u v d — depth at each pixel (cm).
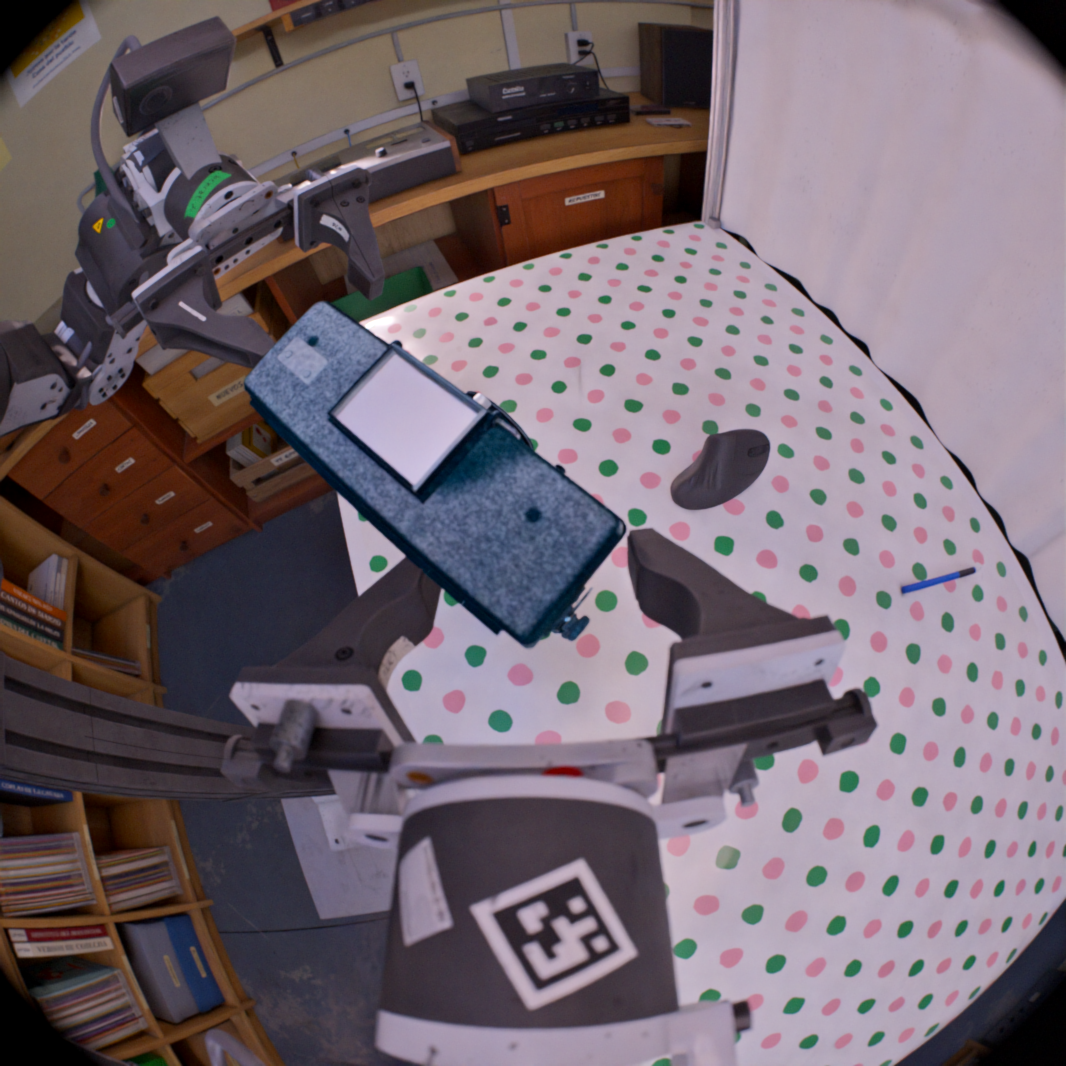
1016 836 25.1
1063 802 24.1
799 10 28.5
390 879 55.4
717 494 47.9
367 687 10.5
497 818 7.0
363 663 13.0
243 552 141.1
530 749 8.7
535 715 41.6
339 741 10.5
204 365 93.2
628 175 87.8
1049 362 28.2
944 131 25.7
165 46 9.2
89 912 49.4
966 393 42.1
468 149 83.3
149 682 113.7
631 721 40.3
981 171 24.3
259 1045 57.2
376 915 88.0
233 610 131.7
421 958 5.1
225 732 31.4
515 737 40.8
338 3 50.4
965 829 28.1
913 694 36.6
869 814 32.2
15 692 13.5
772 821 34.0
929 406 50.3
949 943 21.7
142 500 105.8
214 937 79.7
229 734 31.7
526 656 44.3
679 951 29.4
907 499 46.3
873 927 26.1
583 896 5.9
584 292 67.8
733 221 72.2
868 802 32.8
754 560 45.8
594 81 76.4
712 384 56.8
